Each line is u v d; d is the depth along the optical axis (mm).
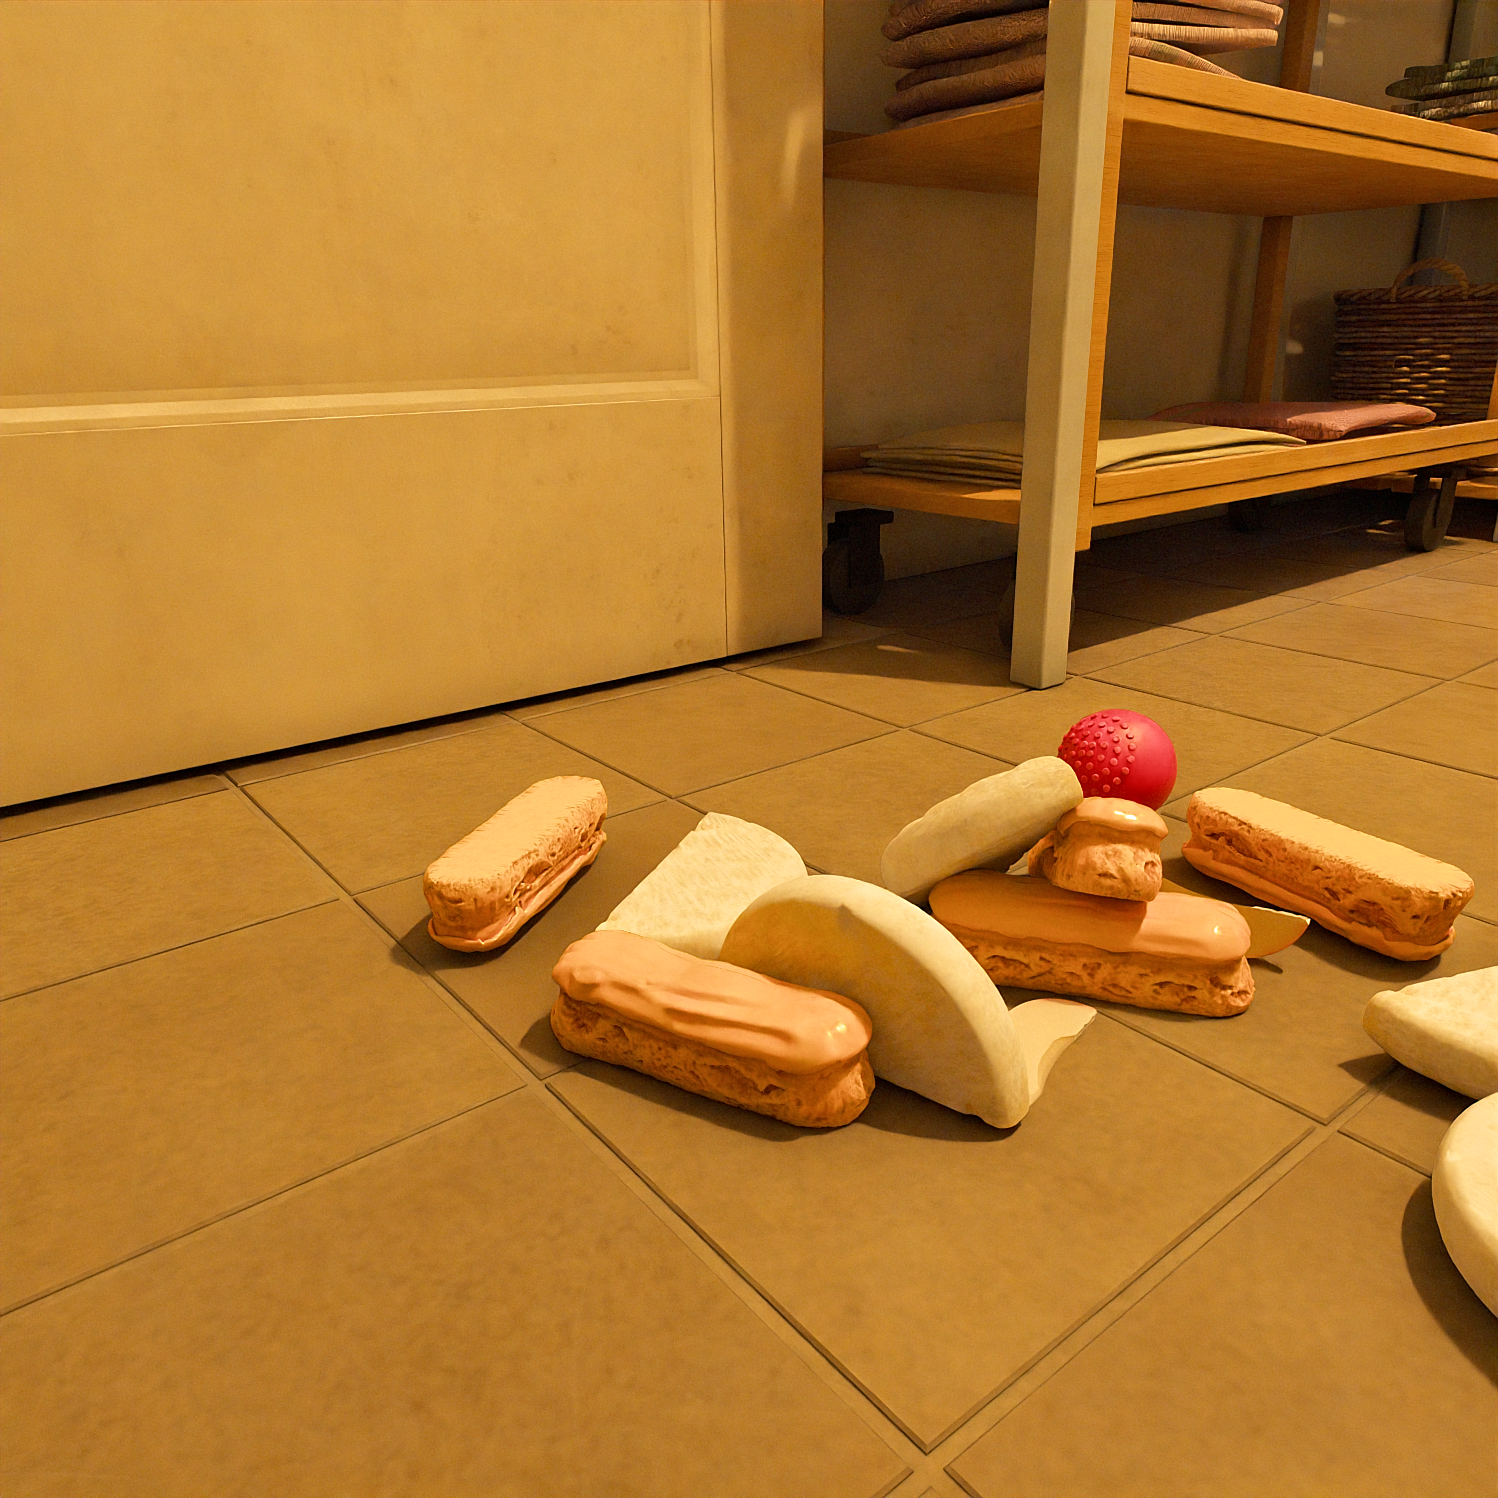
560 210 795
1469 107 1433
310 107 688
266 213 689
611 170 810
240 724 748
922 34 945
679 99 831
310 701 771
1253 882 539
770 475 950
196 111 655
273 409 714
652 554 901
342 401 740
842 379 1189
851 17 1086
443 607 810
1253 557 1393
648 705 873
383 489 764
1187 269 1508
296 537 739
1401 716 813
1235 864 551
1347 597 1177
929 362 1260
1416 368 1543
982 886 489
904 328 1225
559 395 825
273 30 667
